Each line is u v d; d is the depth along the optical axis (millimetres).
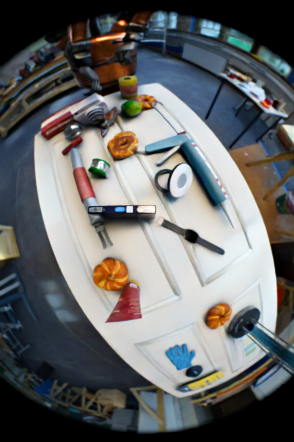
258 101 496
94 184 417
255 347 324
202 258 389
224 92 1366
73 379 909
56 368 938
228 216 367
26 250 1157
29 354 944
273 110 493
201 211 403
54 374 895
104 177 418
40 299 1099
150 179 412
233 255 387
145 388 870
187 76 1415
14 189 1238
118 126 439
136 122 439
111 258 372
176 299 375
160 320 371
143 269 389
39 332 1041
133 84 369
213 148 424
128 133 393
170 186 325
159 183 411
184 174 340
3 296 1088
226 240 392
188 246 390
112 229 402
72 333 1056
